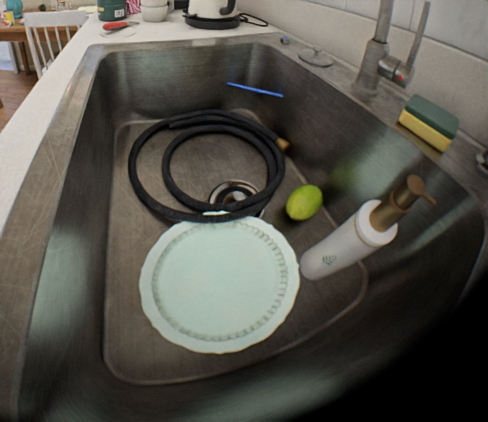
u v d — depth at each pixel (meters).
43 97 0.262
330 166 0.183
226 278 0.105
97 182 0.223
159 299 0.089
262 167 0.285
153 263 0.138
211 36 0.500
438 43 0.085
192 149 0.366
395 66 0.132
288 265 0.090
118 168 0.327
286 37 0.418
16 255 0.060
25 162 0.148
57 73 0.335
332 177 0.170
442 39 0.081
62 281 0.063
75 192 0.149
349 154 0.157
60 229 0.099
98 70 0.365
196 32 0.537
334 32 0.316
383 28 0.159
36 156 0.155
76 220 0.129
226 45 0.442
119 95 0.443
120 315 0.070
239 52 0.447
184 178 0.296
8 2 1.447
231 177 0.281
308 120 0.263
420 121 0.071
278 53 0.382
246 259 0.124
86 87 0.290
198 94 0.460
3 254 0.056
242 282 0.093
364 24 0.237
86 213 0.156
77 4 1.998
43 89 0.283
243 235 0.163
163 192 0.270
